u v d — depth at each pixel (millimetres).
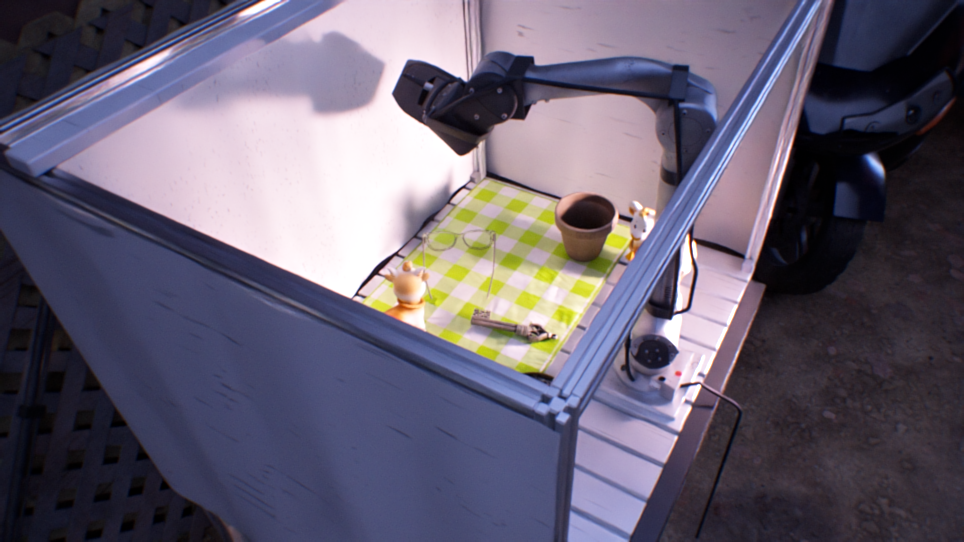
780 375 2101
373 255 1297
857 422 1967
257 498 758
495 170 1516
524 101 821
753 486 1832
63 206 547
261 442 651
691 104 753
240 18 819
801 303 2316
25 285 1299
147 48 756
